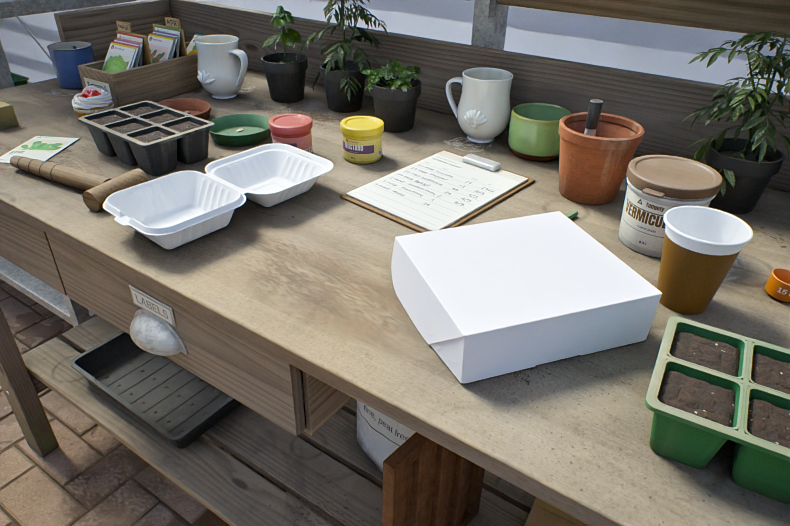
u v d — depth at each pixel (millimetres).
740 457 418
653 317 554
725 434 403
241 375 671
